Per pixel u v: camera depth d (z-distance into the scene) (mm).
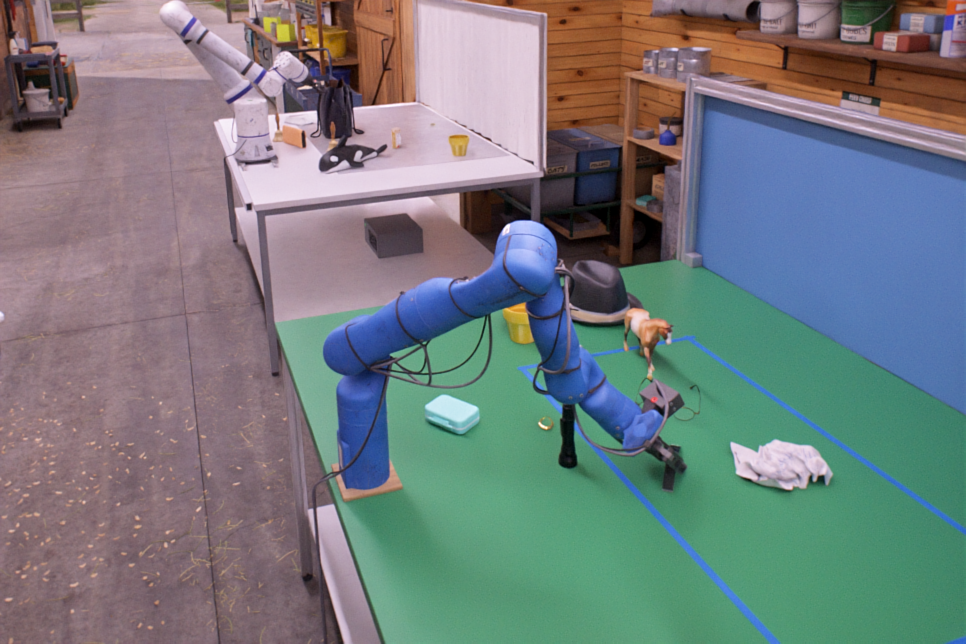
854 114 1903
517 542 1423
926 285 1806
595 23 5267
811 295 2143
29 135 8813
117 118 9567
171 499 2883
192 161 7501
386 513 1506
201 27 3985
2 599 2459
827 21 3465
